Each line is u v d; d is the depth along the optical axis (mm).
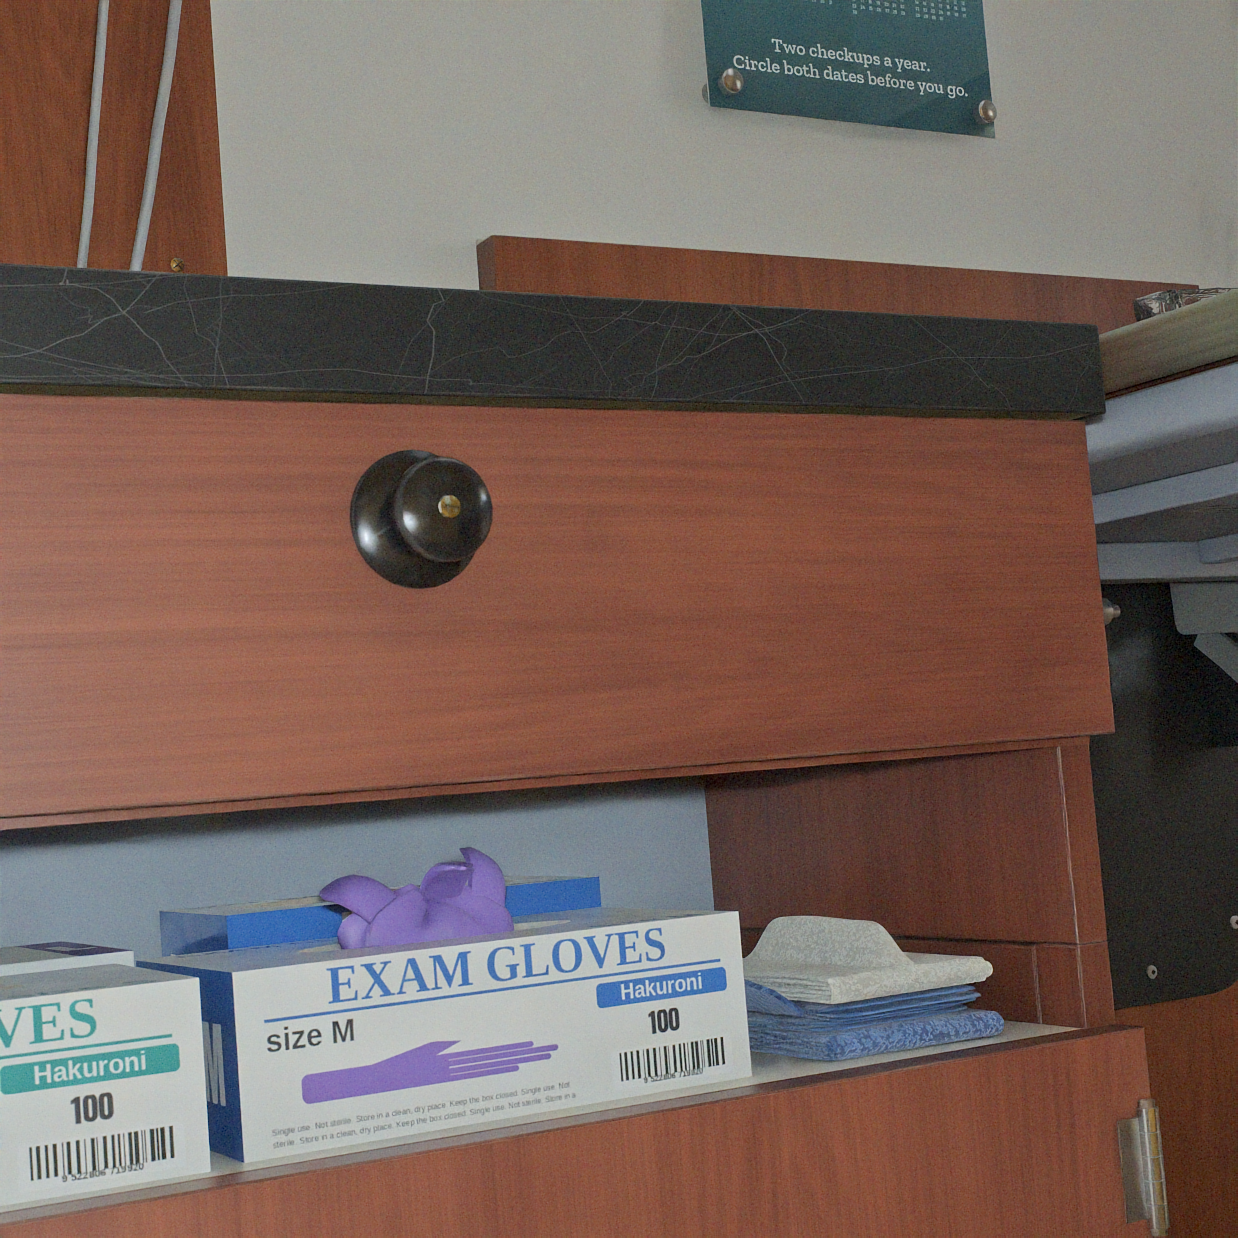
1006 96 1746
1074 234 1767
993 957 951
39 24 1315
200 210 1355
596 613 776
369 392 734
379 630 731
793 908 1096
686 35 1589
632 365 789
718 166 1590
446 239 1466
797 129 1632
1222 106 1875
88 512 684
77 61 1324
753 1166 783
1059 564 892
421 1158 717
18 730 665
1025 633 878
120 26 1341
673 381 797
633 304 792
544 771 758
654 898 1149
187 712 693
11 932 975
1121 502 1170
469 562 749
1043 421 897
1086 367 905
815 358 832
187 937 949
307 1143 735
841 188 1647
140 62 1345
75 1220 657
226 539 707
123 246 1326
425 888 829
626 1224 754
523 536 764
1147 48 1835
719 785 1158
